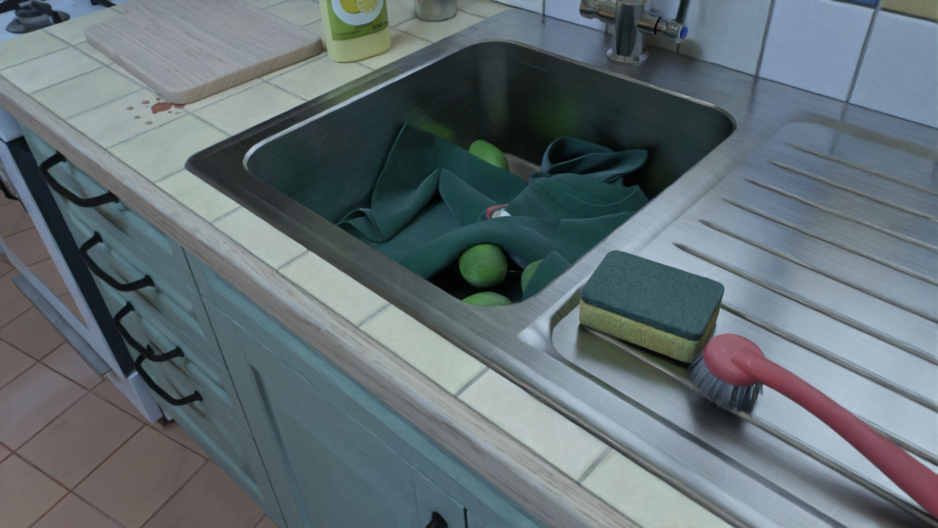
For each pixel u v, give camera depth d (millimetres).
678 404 511
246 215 703
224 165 770
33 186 1208
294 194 864
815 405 458
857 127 779
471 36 1005
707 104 833
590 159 922
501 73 1021
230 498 1497
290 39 979
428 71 951
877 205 680
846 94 812
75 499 1509
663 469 462
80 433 1641
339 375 727
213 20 1044
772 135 783
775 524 431
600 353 552
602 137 956
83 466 1572
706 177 716
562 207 912
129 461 1577
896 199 686
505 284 867
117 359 1470
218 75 901
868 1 750
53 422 1668
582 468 470
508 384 527
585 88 940
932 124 767
